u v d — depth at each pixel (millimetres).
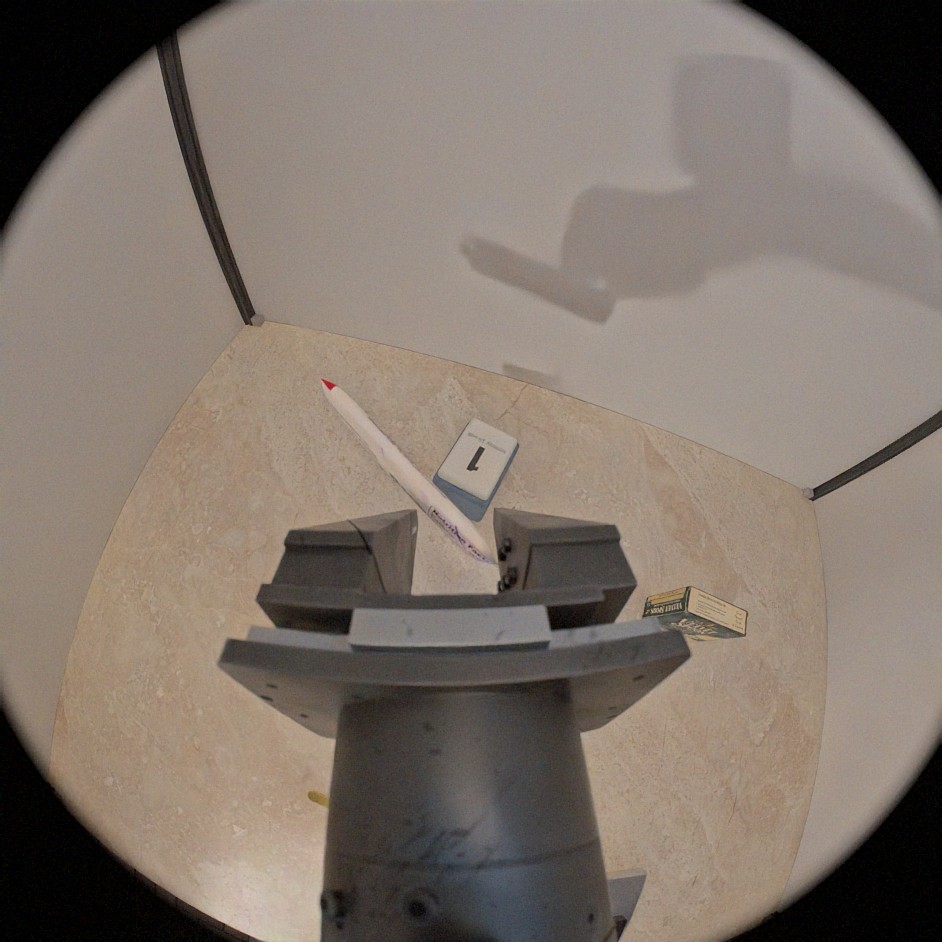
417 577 381
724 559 450
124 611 281
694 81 137
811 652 391
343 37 146
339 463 428
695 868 222
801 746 310
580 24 123
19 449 162
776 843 225
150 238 254
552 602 68
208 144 233
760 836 237
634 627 67
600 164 236
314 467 420
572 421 517
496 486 380
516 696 58
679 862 230
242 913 133
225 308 450
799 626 412
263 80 175
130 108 122
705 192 222
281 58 156
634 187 245
